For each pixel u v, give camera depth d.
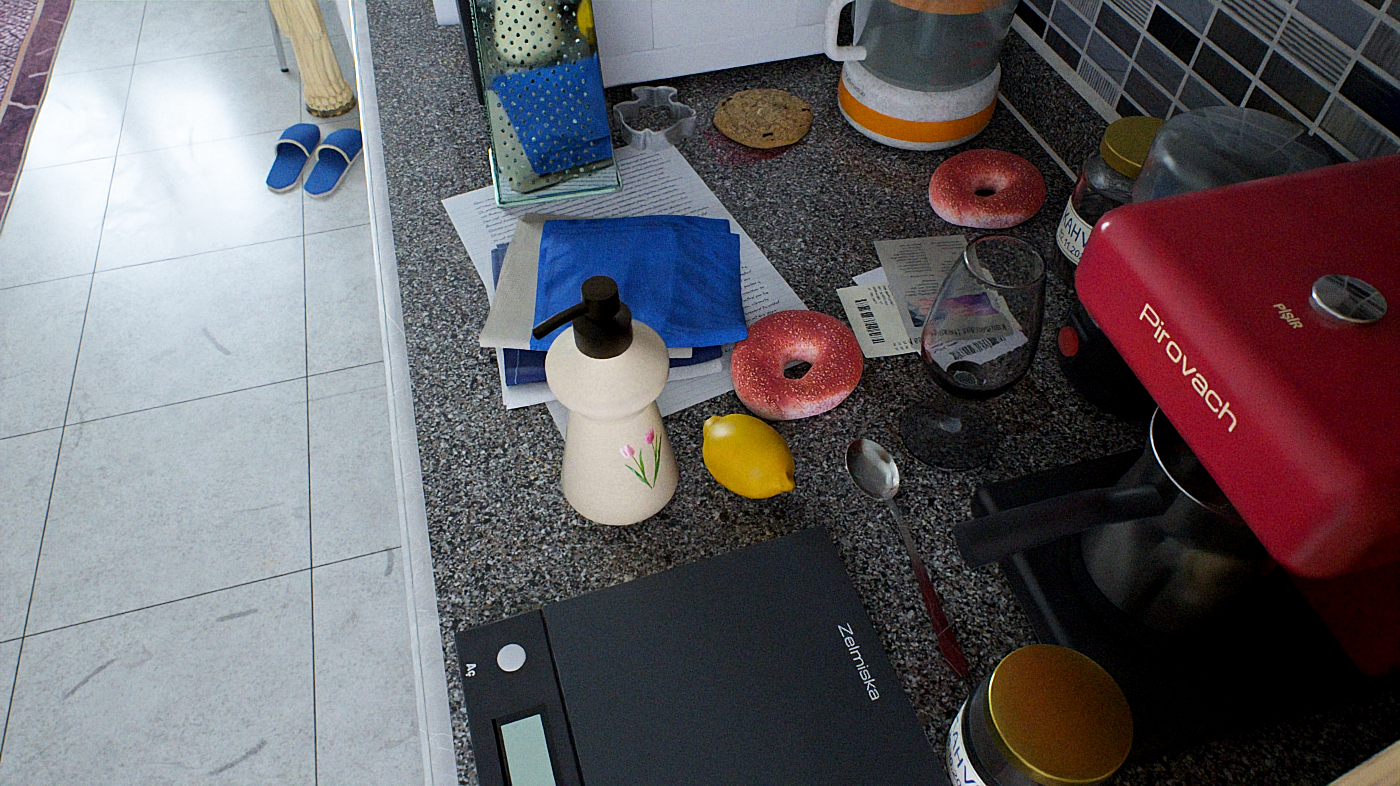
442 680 0.514
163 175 2.285
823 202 0.783
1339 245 0.375
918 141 0.810
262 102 2.490
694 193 0.790
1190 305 0.359
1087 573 0.499
